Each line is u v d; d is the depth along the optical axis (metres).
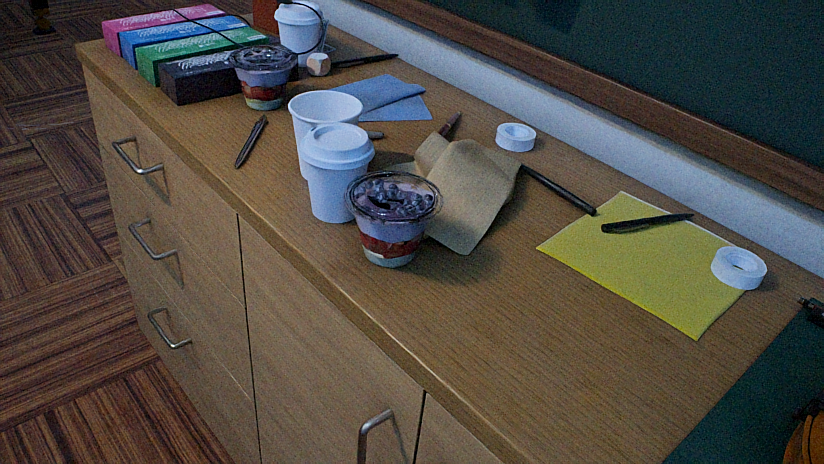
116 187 1.240
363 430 0.637
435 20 1.040
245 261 0.831
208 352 1.120
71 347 1.580
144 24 1.111
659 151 0.849
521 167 0.876
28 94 2.712
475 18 0.989
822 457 0.457
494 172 0.797
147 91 0.991
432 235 0.721
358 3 1.231
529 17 0.911
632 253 0.740
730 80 0.723
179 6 3.826
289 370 0.842
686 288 0.695
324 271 0.671
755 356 0.616
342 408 0.751
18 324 1.626
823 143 0.668
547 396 0.557
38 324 1.633
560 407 0.548
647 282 0.698
